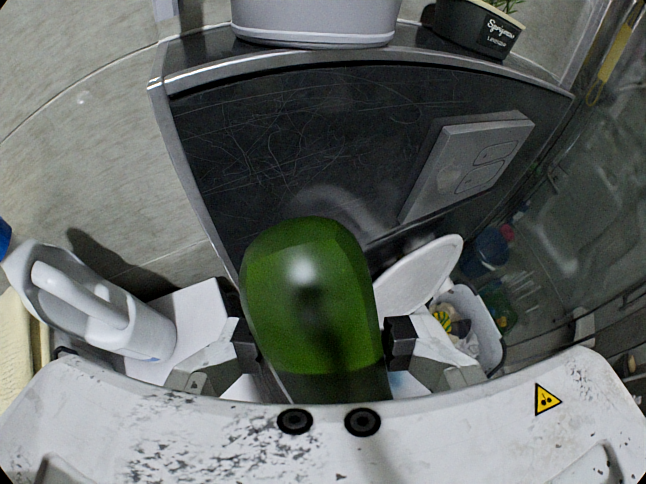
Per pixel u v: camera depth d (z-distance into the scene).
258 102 0.135
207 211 0.188
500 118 0.267
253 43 0.124
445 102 0.203
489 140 0.274
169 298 0.398
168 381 0.062
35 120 0.102
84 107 0.137
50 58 0.074
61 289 0.136
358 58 0.135
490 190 0.510
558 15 0.211
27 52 0.051
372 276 0.599
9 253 0.088
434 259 0.593
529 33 0.261
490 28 0.160
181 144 0.131
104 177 0.208
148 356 0.283
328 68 0.135
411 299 0.747
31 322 0.149
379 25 0.111
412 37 0.170
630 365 0.468
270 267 0.067
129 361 0.326
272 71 0.128
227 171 0.167
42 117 0.107
